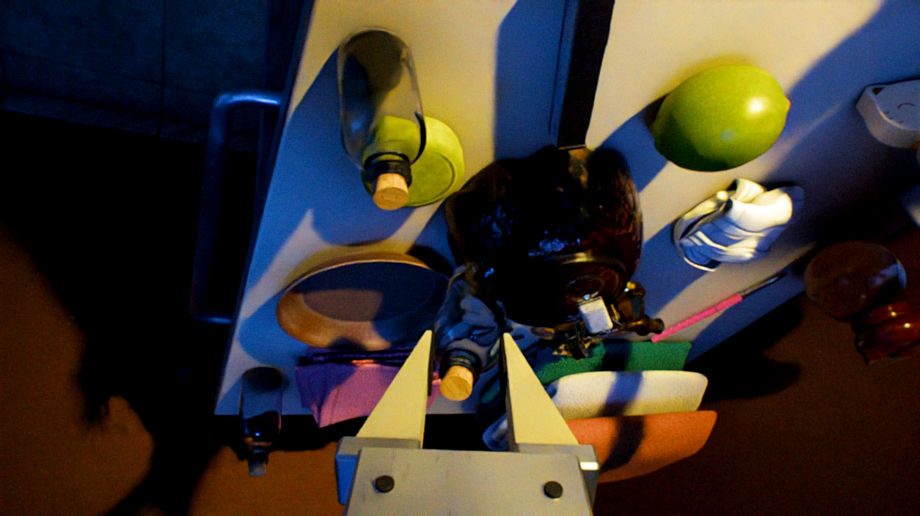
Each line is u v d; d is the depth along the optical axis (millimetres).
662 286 561
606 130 369
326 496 992
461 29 292
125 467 900
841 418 584
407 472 184
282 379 599
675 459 652
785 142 408
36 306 991
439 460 189
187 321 1082
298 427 1045
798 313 639
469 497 175
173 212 1213
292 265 436
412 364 262
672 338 675
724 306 606
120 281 1077
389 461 188
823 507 589
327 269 404
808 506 603
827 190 467
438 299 493
